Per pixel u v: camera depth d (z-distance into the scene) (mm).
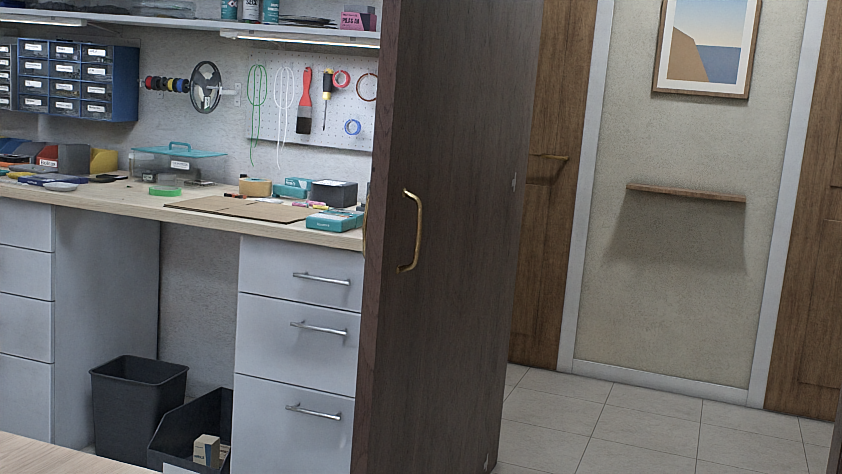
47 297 2723
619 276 4013
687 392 3973
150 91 3157
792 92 3661
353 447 1783
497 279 2649
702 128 3801
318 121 2926
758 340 3831
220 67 3046
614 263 4013
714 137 3789
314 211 2630
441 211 2022
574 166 3987
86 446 2974
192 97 3101
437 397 2201
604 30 3863
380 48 1641
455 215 2134
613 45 3876
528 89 2779
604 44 3871
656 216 3919
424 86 1796
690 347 3951
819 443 3535
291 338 2449
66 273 2767
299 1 2911
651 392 3978
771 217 3758
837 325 3703
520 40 2517
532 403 3719
